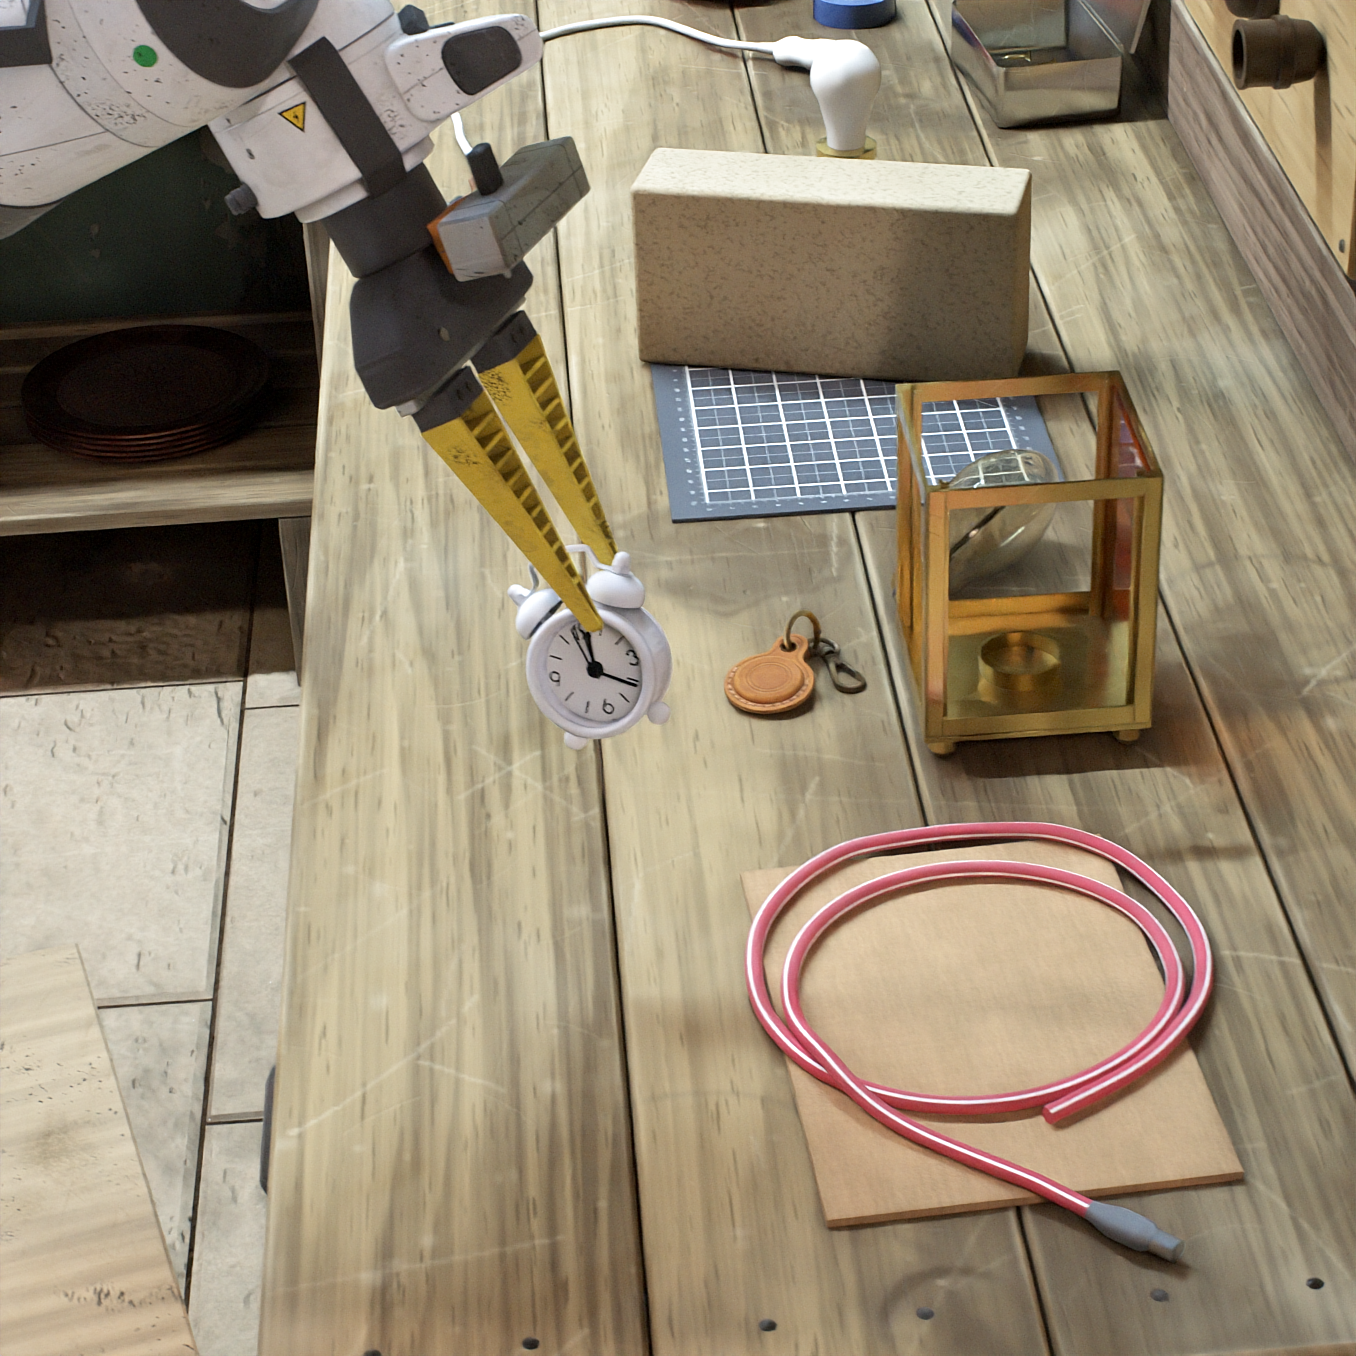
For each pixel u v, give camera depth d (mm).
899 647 1587
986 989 1340
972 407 1804
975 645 1555
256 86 1145
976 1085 1286
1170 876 1412
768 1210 1232
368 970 1374
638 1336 1175
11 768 3090
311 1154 1271
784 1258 1208
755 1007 1329
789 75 2264
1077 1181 1234
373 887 1427
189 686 3212
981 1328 1172
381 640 1612
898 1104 1271
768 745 1515
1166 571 1642
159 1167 2572
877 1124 1267
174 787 3050
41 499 3100
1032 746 1506
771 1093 1293
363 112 1208
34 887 2916
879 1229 1220
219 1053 2696
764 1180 1247
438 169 2139
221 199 3483
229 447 3180
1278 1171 1240
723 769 1499
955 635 1564
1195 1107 1269
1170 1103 1272
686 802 1476
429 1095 1300
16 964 1346
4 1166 1234
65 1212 1210
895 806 1467
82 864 2945
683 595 1640
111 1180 1224
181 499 3089
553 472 1316
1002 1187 1232
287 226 3506
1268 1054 1302
